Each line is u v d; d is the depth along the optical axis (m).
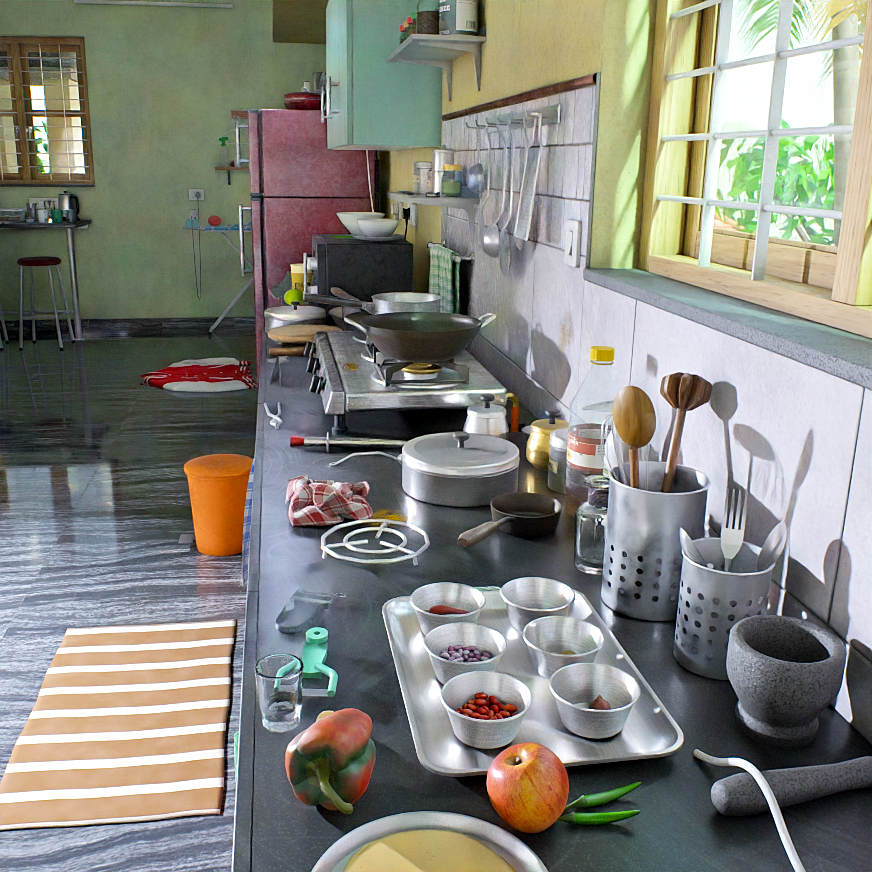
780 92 1.230
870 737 0.896
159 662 2.589
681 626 1.032
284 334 2.751
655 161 1.614
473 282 2.661
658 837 0.770
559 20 1.813
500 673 0.933
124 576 3.129
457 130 2.815
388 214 4.656
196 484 3.227
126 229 7.529
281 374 2.437
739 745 0.895
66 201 7.156
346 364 2.116
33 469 4.192
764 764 0.867
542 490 1.598
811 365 0.973
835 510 0.945
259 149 4.314
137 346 7.005
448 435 1.656
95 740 2.231
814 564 0.986
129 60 7.171
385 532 1.405
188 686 2.472
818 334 1.052
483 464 1.501
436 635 1.020
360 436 1.896
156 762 2.155
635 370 1.470
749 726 0.904
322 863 0.718
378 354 2.061
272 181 4.360
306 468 1.692
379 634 1.100
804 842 0.764
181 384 5.664
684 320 1.286
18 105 7.213
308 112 4.298
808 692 0.855
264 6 7.223
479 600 1.106
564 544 1.371
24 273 7.492
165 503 3.805
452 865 0.722
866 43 1.024
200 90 7.321
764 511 1.087
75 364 6.361
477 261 2.598
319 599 1.186
